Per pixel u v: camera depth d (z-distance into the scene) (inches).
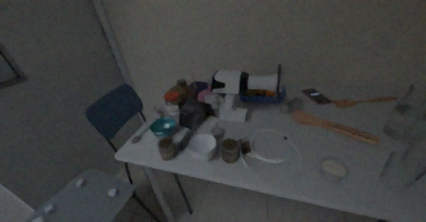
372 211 17.55
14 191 35.72
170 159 26.12
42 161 39.93
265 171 22.77
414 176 20.00
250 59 43.20
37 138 38.70
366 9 31.68
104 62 53.13
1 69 33.18
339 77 39.22
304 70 40.70
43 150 39.95
